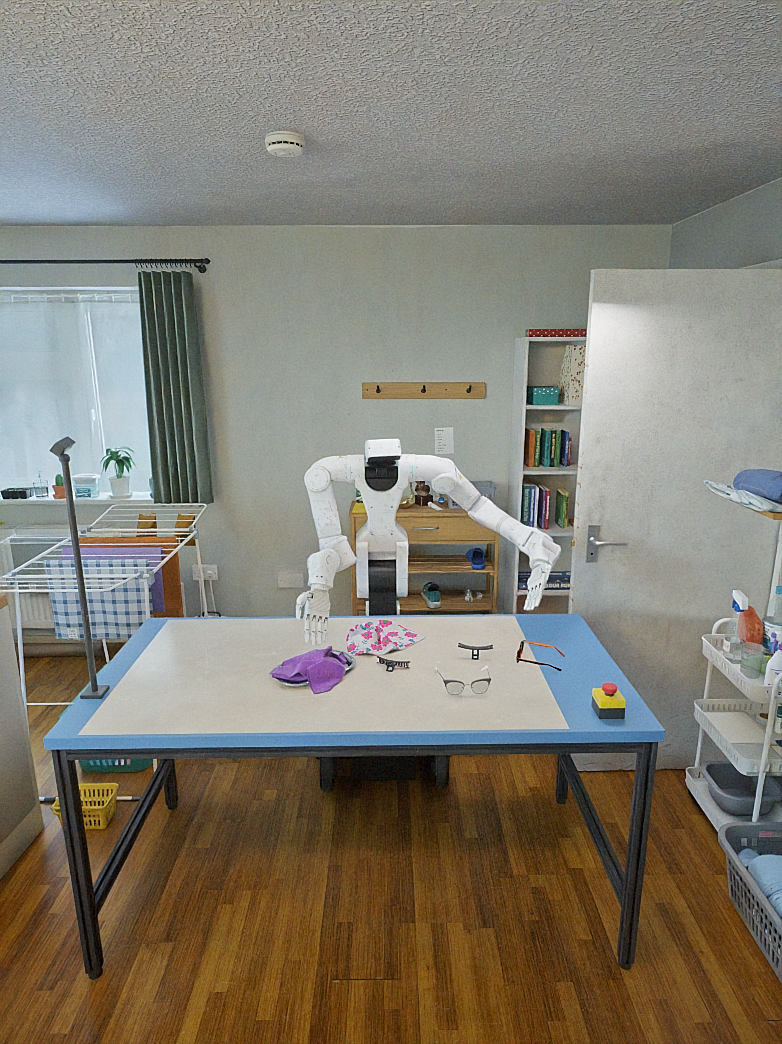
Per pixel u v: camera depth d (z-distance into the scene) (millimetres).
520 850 2353
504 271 3520
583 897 2151
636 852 1798
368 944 1984
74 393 3859
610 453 2439
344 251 3488
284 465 3774
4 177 2465
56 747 1677
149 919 2074
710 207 3047
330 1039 1712
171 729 1705
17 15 1267
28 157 2209
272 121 1866
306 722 1735
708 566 2561
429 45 1400
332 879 2227
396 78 1571
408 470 2395
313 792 2663
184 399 3509
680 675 2677
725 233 2922
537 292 3548
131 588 2672
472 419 3716
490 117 1841
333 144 2080
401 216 3228
